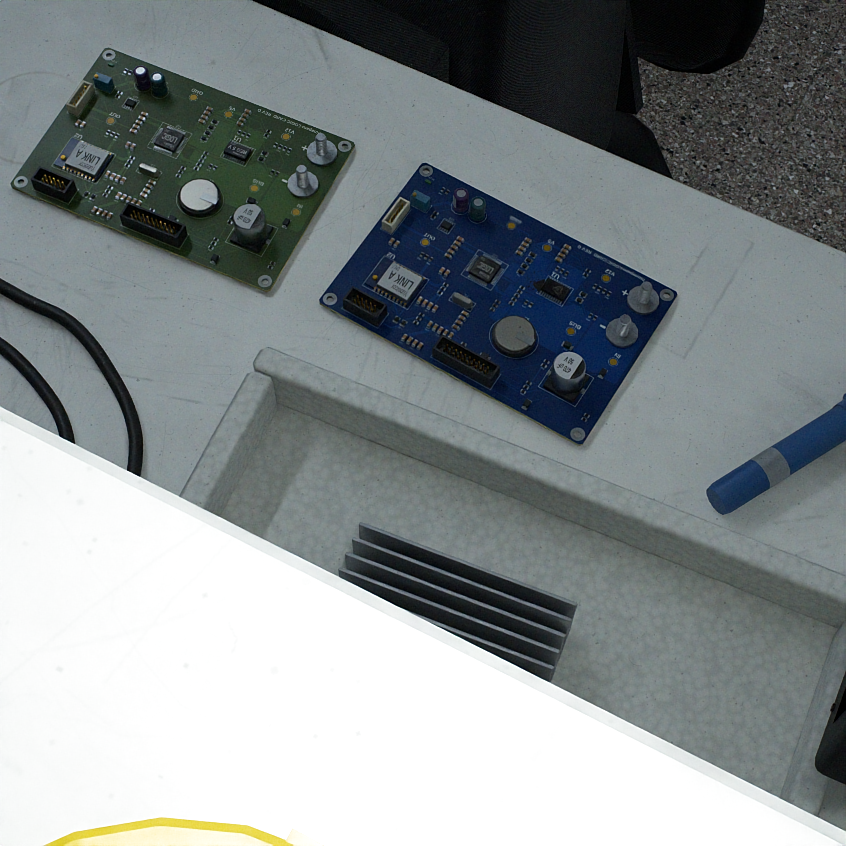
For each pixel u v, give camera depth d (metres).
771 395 0.771
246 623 0.170
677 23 1.076
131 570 0.173
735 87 2.080
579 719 0.166
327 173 0.822
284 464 0.737
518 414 0.765
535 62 0.927
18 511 0.176
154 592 0.172
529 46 0.914
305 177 0.807
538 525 0.725
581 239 0.810
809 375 0.776
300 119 0.841
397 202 0.806
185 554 0.174
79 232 0.808
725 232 0.813
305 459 0.738
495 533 0.723
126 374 0.772
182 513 0.176
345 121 0.841
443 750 0.164
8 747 0.164
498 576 0.676
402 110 0.844
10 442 0.180
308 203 0.813
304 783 0.163
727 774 0.165
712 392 0.771
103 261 0.800
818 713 0.657
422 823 0.161
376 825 0.161
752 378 0.775
